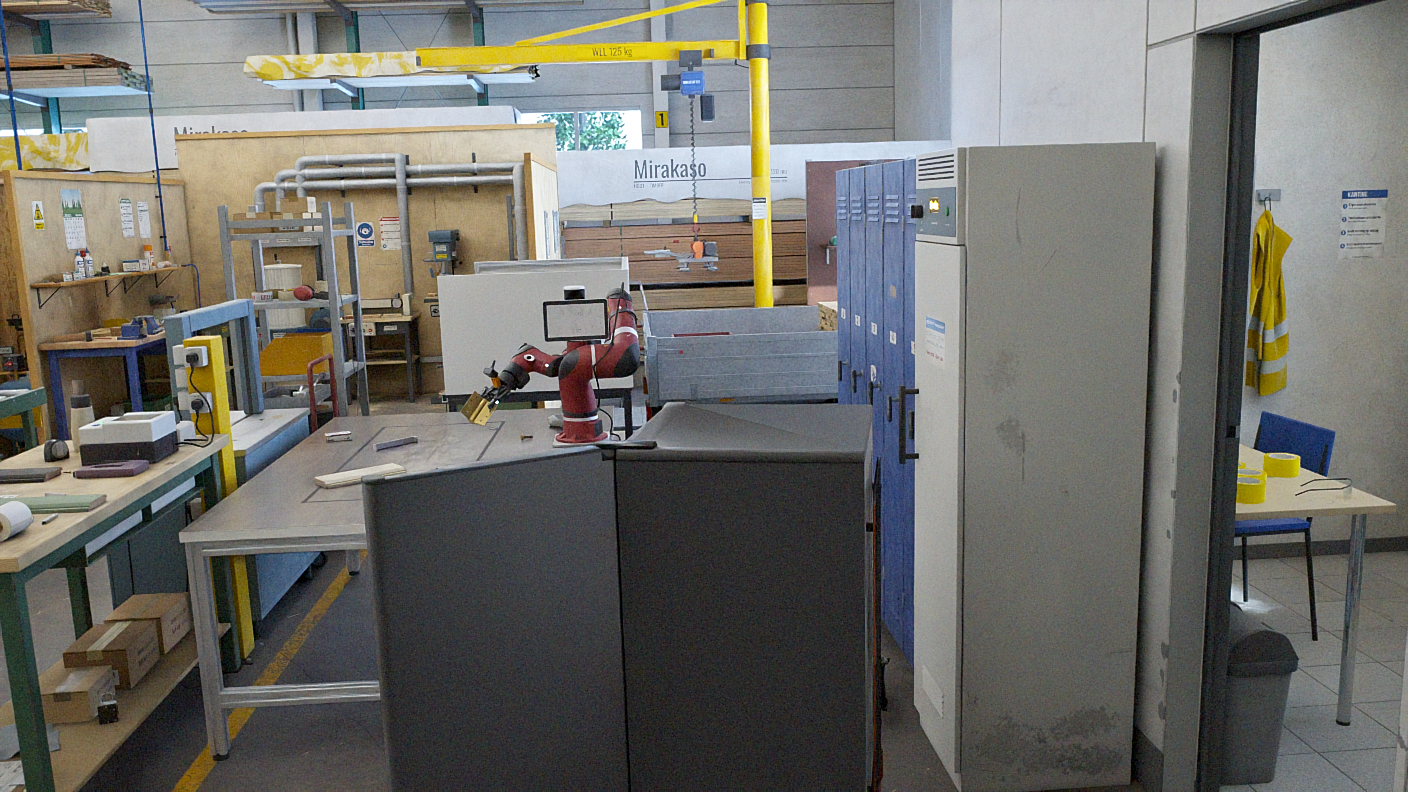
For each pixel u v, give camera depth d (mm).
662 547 2410
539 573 2349
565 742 2435
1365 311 4991
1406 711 2086
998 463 3043
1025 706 3173
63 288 7930
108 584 5331
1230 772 3199
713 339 6251
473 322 5793
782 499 2343
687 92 10062
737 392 6312
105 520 3262
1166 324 2970
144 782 3432
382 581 2187
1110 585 3125
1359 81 4810
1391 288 4980
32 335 7449
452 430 4866
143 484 3424
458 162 10315
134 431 3675
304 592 5134
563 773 2443
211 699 3529
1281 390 5030
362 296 10471
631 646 2465
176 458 3765
